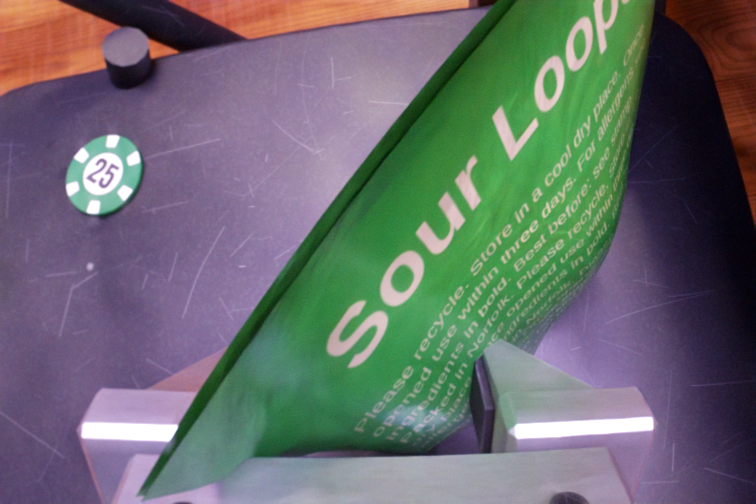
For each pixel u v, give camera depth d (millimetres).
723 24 879
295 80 271
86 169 241
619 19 119
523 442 105
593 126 128
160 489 60
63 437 214
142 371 228
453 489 87
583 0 103
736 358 271
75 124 248
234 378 64
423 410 121
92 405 87
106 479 87
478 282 118
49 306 226
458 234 102
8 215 232
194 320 237
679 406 261
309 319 77
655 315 270
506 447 106
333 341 84
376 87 277
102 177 241
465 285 113
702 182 290
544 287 147
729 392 266
